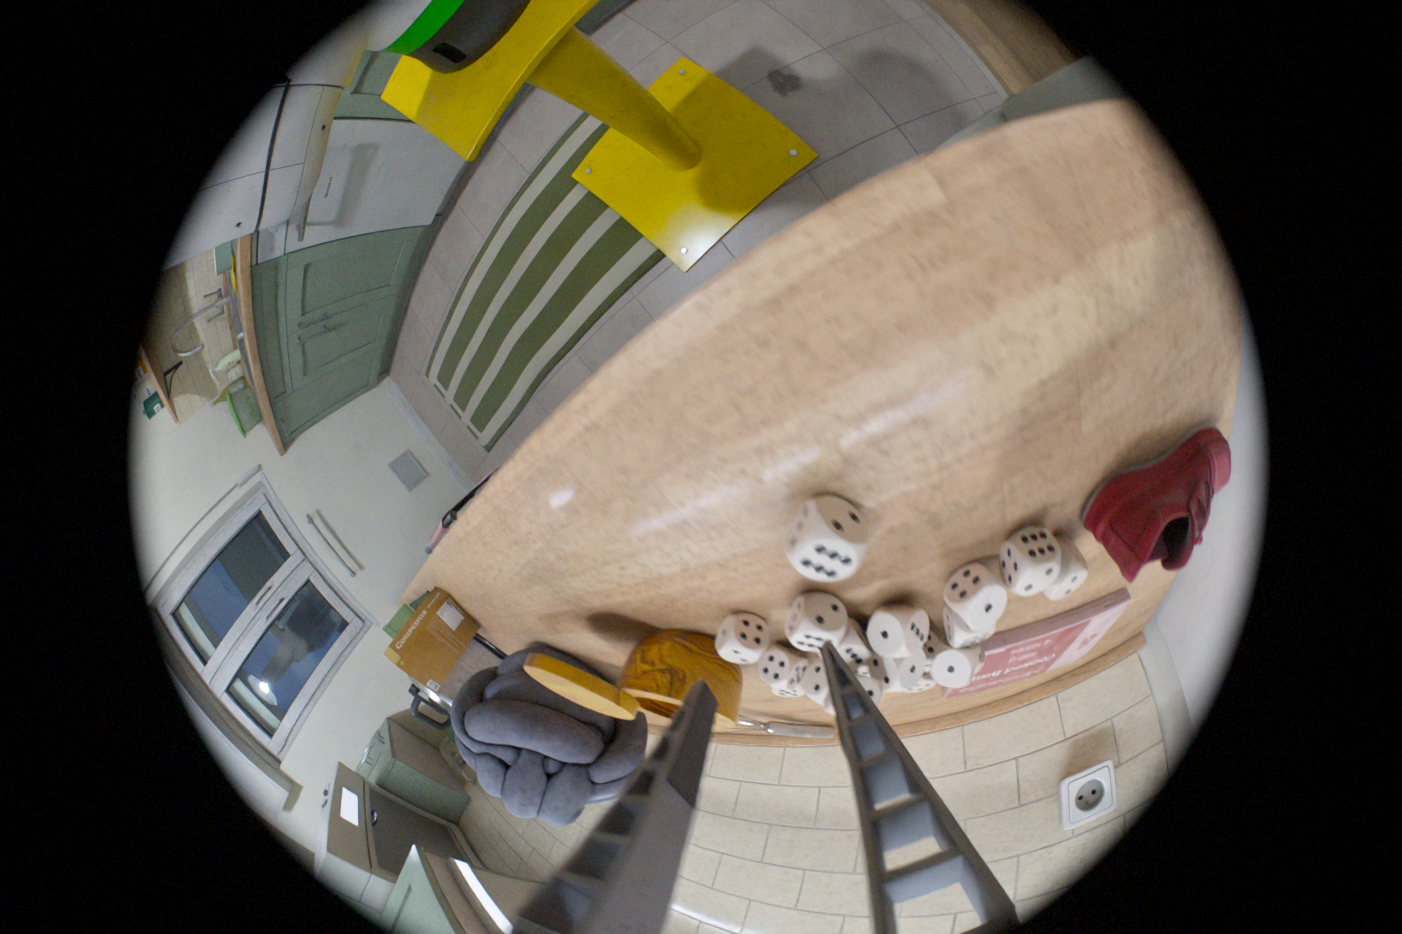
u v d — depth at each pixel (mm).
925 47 263
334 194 341
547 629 363
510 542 254
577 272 967
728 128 608
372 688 830
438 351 1301
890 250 86
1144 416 66
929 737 294
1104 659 163
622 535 203
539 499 206
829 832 249
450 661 425
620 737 326
